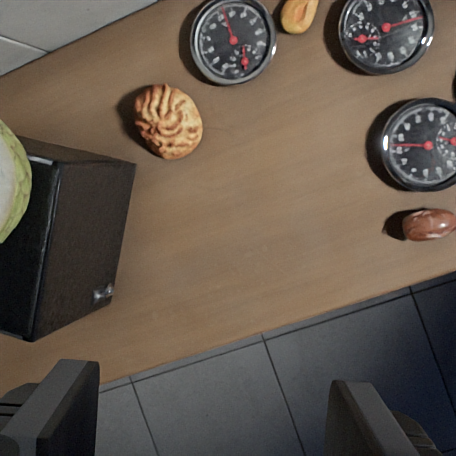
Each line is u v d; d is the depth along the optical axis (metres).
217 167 0.582
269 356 1.417
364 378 1.372
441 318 1.325
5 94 0.624
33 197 0.466
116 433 1.514
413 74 0.538
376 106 0.547
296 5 0.542
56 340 0.634
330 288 0.569
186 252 0.596
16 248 0.472
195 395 1.461
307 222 0.568
